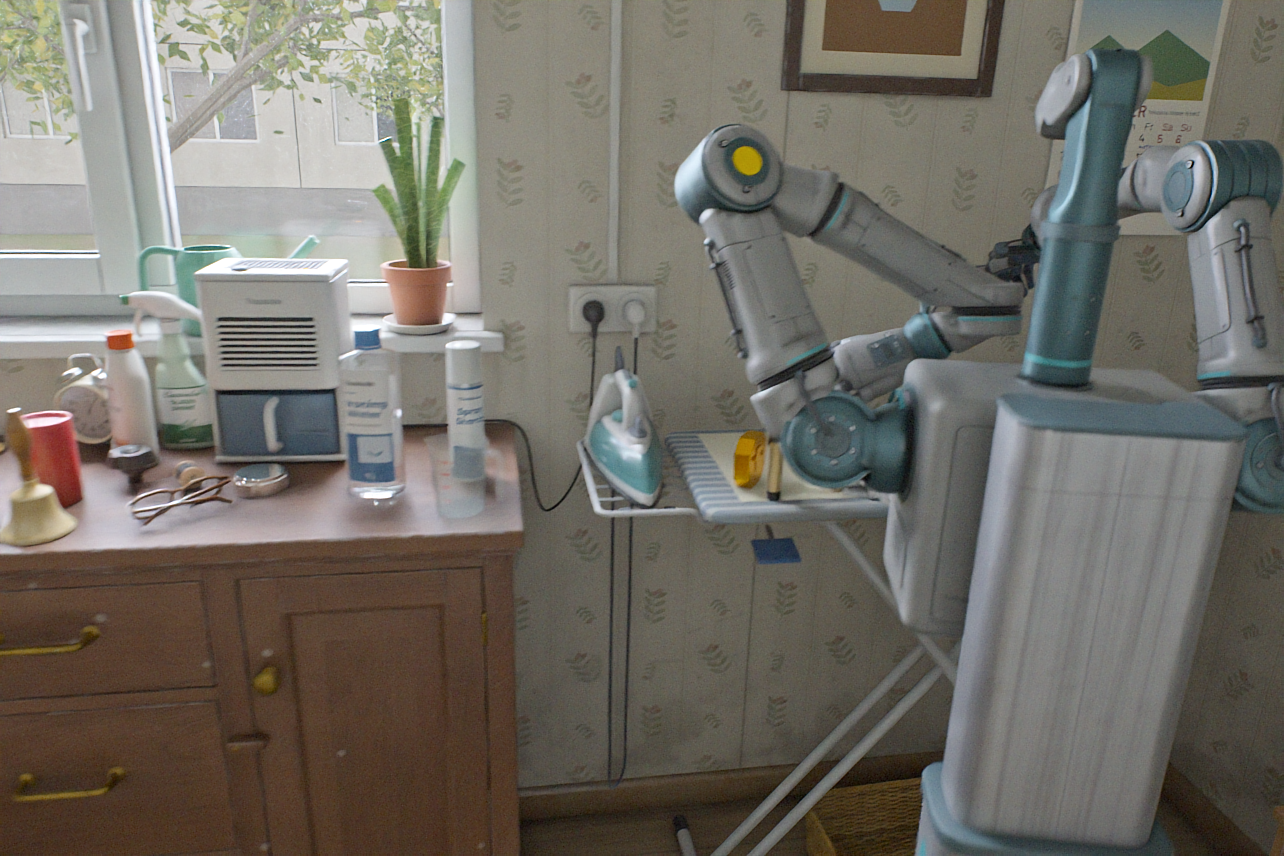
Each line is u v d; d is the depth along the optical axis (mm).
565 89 1474
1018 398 773
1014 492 736
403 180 1487
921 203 1627
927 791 877
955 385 873
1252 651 1782
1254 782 1786
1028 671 772
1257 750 1777
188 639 1190
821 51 1509
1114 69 785
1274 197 923
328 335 1340
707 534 1766
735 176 922
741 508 1285
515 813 1356
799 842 1852
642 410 1481
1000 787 809
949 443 837
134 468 1281
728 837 1724
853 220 986
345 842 1327
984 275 1028
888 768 2000
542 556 1726
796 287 942
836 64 1519
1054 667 768
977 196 1639
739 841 1714
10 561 1105
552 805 1890
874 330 1689
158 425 1538
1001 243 1316
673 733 1899
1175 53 1604
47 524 1135
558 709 1837
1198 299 953
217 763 1253
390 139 1454
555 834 1855
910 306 1685
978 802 820
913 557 885
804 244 1617
